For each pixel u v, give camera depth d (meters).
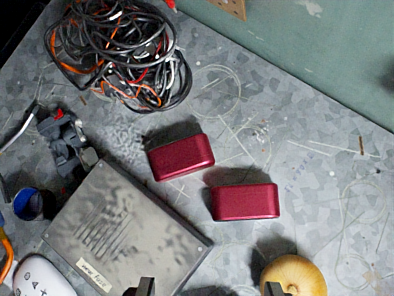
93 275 0.546
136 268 0.536
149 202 0.550
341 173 0.571
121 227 0.552
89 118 0.664
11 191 0.668
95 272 0.547
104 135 0.653
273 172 0.590
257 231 0.580
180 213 0.606
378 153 0.566
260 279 0.533
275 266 0.523
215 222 0.594
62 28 0.665
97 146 0.652
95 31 0.576
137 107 0.650
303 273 0.507
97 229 0.558
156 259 0.532
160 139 0.633
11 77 0.707
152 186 0.622
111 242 0.550
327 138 0.584
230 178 0.601
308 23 0.440
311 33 0.457
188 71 0.631
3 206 0.666
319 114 0.592
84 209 0.567
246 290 0.568
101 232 0.556
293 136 0.594
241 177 0.598
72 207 0.571
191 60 0.646
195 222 0.599
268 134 0.601
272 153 0.595
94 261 0.550
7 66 0.713
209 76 0.636
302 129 0.593
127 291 0.180
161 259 0.531
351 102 0.566
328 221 0.563
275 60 0.605
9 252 0.633
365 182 0.563
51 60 0.697
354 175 0.567
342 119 0.584
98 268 0.548
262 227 0.579
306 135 0.590
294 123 0.597
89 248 0.555
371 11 0.351
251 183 0.593
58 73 0.690
